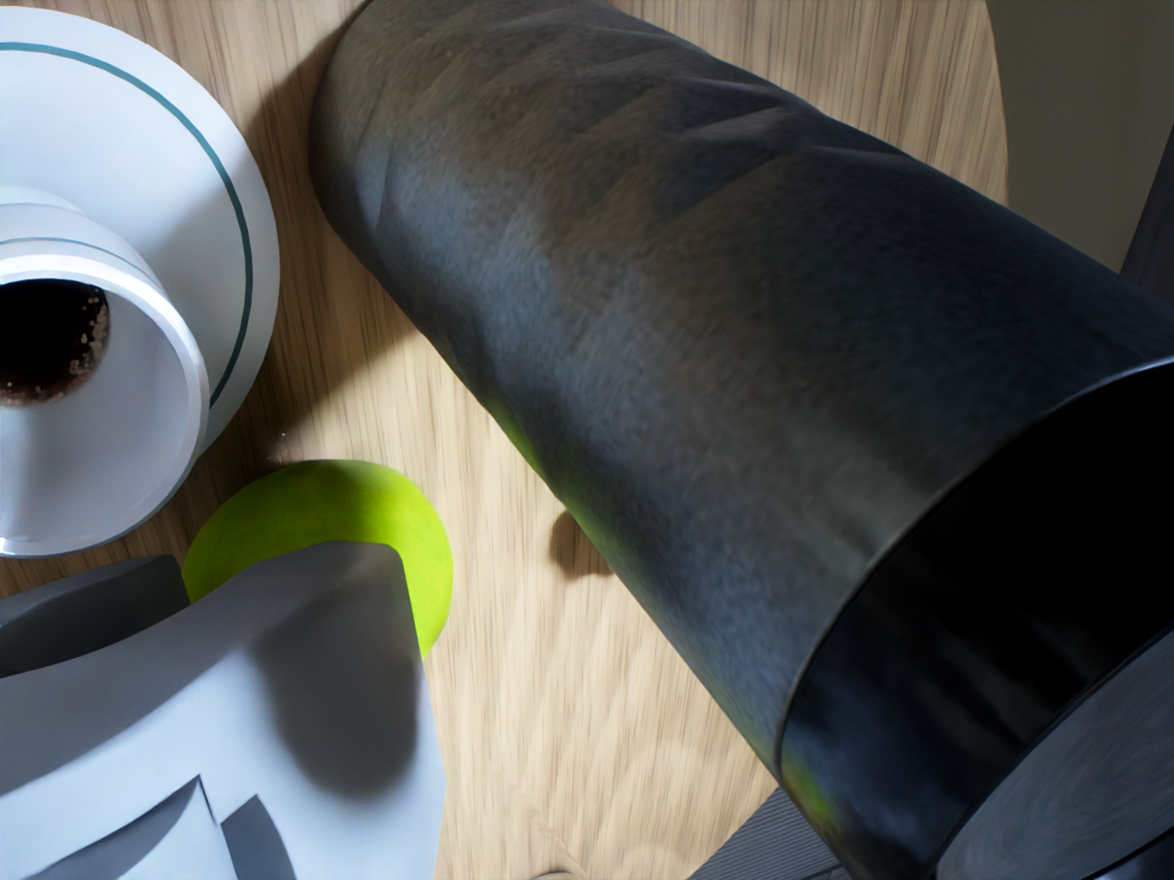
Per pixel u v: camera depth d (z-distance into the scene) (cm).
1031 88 56.5
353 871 19.2
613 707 40.6
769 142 13.5
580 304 14.7
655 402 13.2
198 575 26.5
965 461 9.9
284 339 26.6
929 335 10.6
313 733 17.8
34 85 20.3
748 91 14.7
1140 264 128.5
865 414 10.8
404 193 19.0
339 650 18.2
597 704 40.2
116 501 22.2
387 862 20.2
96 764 14.8
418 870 21.5
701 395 12.6
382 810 19.9
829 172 12.7
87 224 19.6
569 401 15.0
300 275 25.5
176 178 22.2
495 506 32.2
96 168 21.8
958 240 11.3
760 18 23.5
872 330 11.1
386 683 20.0
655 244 13.6
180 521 29.7
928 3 24.0
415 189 18.8
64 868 14.9
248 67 21.9
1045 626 9.0
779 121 13.9
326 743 18.1
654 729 42.3
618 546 14.8
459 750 40.0
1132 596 8.5
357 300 26.4
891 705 10.2
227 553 25.7
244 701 16.4
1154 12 54.4
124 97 20.8
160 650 17.2
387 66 20.0
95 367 23.6
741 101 14.6
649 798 45.7
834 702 10.9
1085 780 10.8
